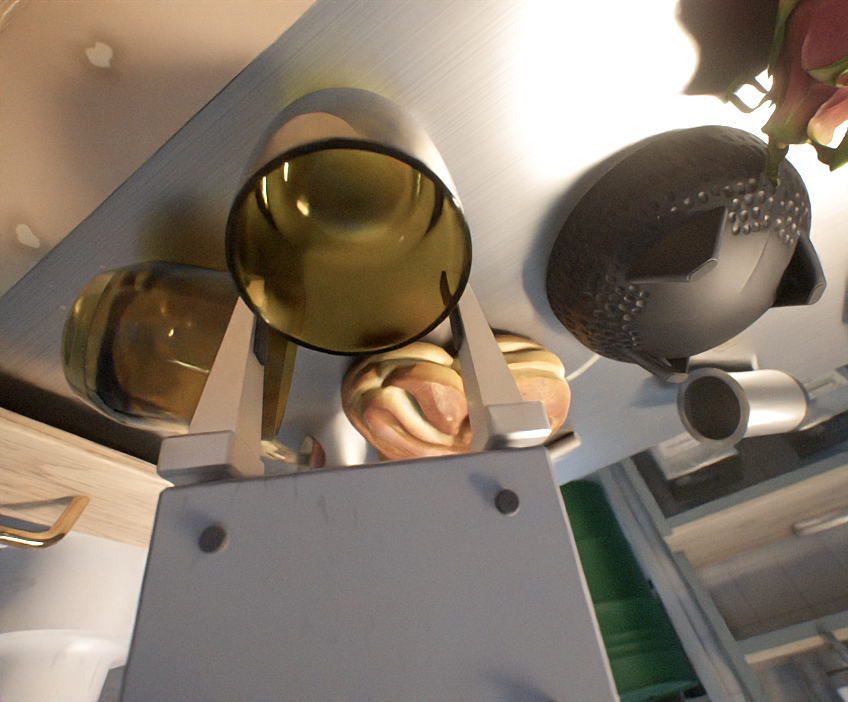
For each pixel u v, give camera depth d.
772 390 0.311
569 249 0.225
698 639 1.404
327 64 0.166
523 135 0.196
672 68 0.186
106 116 0.164
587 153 0.206
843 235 0.267
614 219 0.203
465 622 0.094
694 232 0.187
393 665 0.089
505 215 0.222
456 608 0.095
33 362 0.239
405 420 0.258
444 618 0.094
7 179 0.174
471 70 0.175
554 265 0.239
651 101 0.194
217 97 0.168
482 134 0.193
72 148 0.170
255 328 0.153
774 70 0.164
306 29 0.158
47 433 0.252
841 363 0.365
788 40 0.159
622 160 0.210
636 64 0.183
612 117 0.197
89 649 0.329
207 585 0.094
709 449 1.400
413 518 0.104
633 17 0.171
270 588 0.095
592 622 0.095
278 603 0.093
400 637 0.092
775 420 0.309
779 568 1.407
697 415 0.348
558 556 0.102
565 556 0.102
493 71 0.177
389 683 0.087
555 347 0.296
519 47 0.172
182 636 0.089
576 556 0.103
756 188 0.188
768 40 0.185
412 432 0.266
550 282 0.248
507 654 0.091
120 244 0.201
